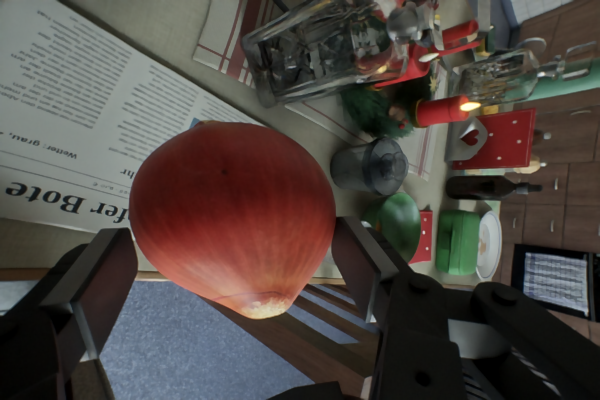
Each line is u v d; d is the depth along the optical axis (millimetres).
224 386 1260
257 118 417
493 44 926
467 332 78
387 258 92
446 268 791
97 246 91
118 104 298
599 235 2703
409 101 591
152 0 326
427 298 76
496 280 3056
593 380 61
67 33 275
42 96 263
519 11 3518
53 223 269
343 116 538
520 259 2981
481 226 1042
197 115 351
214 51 370
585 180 2854
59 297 72
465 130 824
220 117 371
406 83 624
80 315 74
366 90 485
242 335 1309
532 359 66
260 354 1377
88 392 300
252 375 1351
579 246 2754
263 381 1394
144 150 315
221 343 1243
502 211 3186
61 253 279
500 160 787
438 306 74
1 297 456
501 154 789
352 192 566
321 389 56
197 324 1170
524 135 765
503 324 71
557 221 2887
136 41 316
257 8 410
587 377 61
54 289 75
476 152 797
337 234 117
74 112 276
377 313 90
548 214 2942
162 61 332
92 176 286
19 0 261
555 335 68
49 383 50
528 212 3043
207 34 364
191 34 353
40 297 77
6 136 250
